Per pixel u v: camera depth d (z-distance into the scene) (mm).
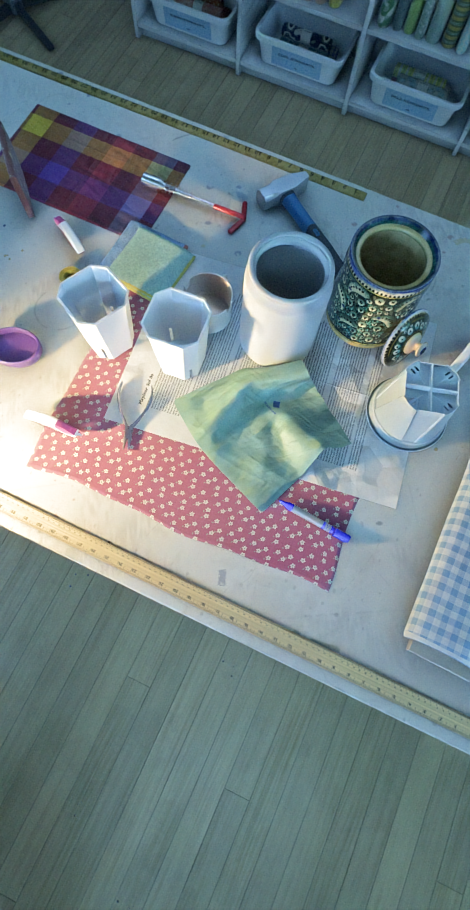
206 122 2298
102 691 1591
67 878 1445
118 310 812
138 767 1533
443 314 998
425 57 2229
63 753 1537
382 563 850
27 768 1522
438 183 2241
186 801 1511
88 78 2352
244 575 837
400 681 797
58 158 1078
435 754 1571
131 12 2491
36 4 2449
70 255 1009
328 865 1476
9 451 885
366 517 873
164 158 1088
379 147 2291
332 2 1996
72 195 1050
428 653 780
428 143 2308
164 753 1546
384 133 2316
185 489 876
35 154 1078
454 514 841
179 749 1551
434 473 900
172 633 1649
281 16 2324
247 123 2305
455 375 830
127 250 1002
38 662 1609
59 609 1658
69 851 1464
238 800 1516
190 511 864
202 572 836
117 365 941
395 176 2244
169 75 2376
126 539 847
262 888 1454
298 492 881
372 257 915
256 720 1582
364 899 1455
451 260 1037
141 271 989
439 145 2307
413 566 851
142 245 1007
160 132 1111
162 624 1656
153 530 853
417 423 840
